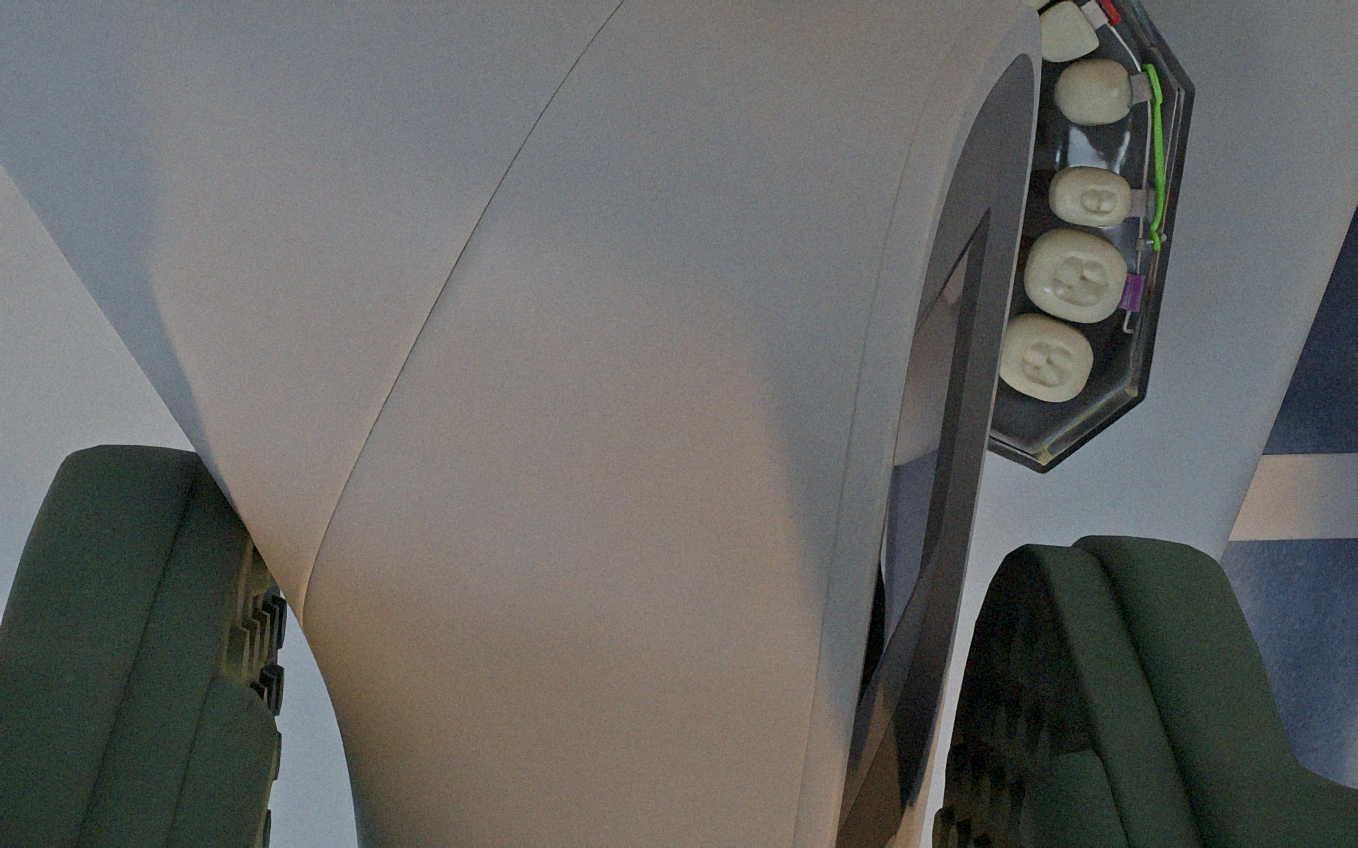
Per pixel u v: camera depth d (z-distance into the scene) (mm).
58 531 105
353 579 100
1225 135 287
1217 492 294
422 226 93
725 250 90
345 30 93
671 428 92
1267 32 284
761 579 93
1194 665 106
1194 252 289
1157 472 294
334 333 96
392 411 96
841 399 90
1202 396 292
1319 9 284
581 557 95
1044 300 257
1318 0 283
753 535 92
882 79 92
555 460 94
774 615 93
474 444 95
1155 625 108
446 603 98
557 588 96
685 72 91
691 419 91
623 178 90
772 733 95
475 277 92
